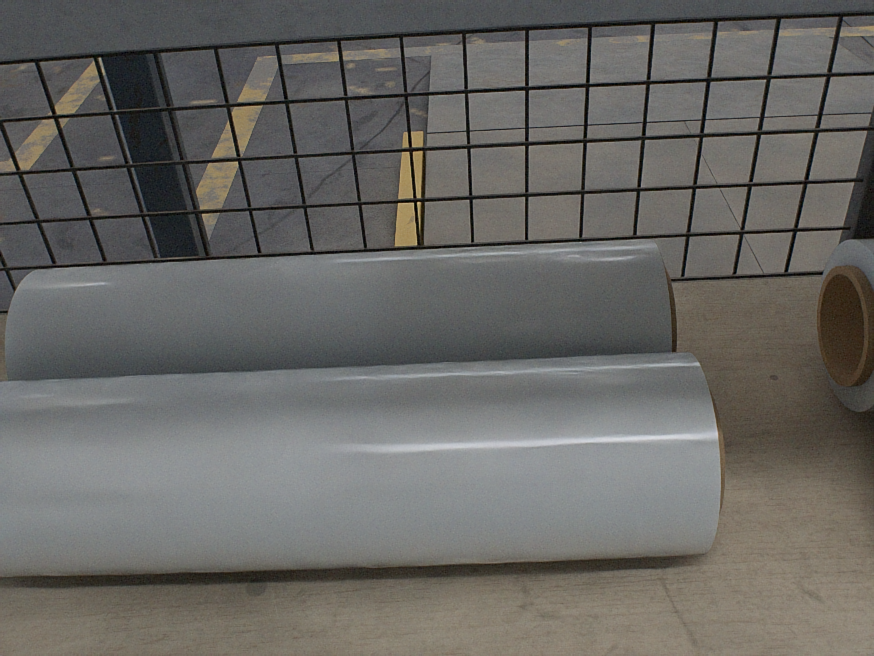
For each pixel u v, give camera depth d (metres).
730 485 0.589
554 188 2.251
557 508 0.477
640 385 0.493
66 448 0.489
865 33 3.252
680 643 0.497
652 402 0.484
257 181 2.567
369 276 0.596
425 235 2.105
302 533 0.486
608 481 0.473
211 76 3.262
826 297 0.650
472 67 3.111
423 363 0.538
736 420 0.637
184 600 0.540
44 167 2.735
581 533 0.484
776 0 0.214
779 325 0.721
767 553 0.543
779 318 0.729
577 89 2.827
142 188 1.195
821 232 2.019
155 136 1.147
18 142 2.902
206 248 0.804
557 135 2.494
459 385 0.501
